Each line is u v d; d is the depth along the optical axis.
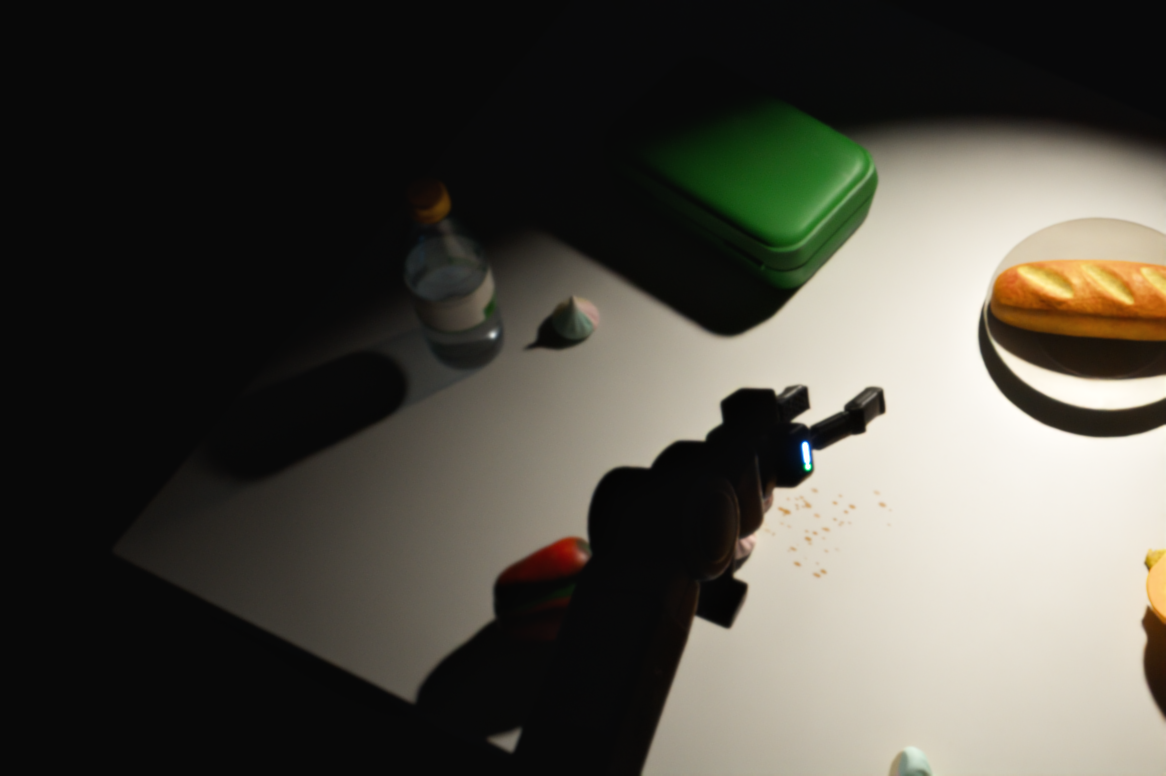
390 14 3.063
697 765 1.801
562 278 2.017
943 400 1.986
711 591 1.317
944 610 1.885
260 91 2.983
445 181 2.058
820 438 1.339
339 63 3.016
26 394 2.734
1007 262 2.041
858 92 2.146
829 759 1.812
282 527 1.875
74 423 2.719
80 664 2.569
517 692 1.819
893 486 1.939
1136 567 1.919
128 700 2.552
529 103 2.109
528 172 2.070
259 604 1.839
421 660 1.826
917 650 1.865
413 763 2.543
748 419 1.296
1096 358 2.014
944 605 1.888
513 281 2.011
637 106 2.027
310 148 2.944
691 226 2.017
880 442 1.960
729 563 1.312
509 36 3.060
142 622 2.600
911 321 2.023
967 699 1.847
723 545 1.216
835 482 1.937
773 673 1.845
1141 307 1.977
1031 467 1.959
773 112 2.033
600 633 1.164
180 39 3.015
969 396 1.990
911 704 1.841
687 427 1.952
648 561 1.187
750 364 1.988
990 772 1.818
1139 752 1.836
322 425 1.925
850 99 2.141
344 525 1.880
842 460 1.948
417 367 1.960
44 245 2.840
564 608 1.792
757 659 1.850
